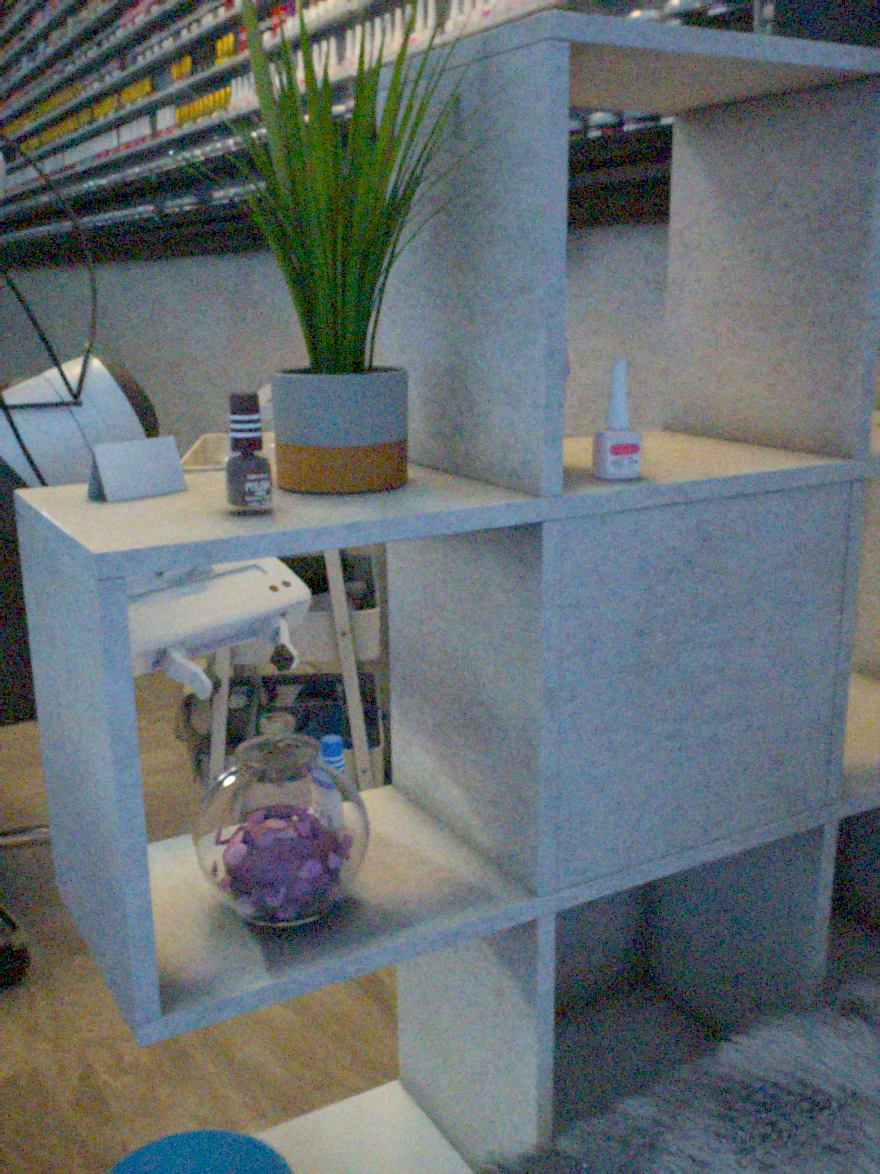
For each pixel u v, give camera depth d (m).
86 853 0.734
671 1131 0.714
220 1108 1.437
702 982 1.108
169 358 3.325
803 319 0.889
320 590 2.076
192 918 0.785
